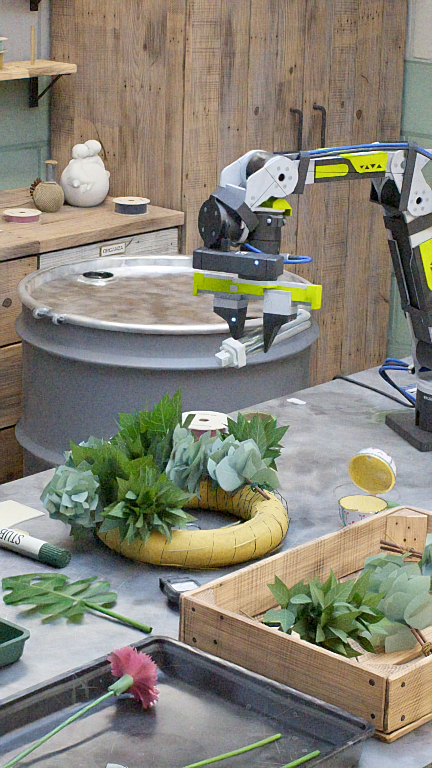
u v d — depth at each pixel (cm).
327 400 299.8
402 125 502.9
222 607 209.6
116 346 357.4
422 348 278.5
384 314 514.1
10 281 405.1
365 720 184.0
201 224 253.4
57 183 471.7
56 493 232.7
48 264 412.6
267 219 252.5
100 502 233.2
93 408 363.1
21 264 406.5
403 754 185.7
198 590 205.8
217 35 437.7
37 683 198.7
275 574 215.9
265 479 245.6
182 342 355.9
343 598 198.3
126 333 356.1
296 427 285.9
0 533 234.6
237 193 252.6
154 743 185.7
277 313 254.8
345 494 257.7
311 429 285.1
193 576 228.2
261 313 375.4
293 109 462.9
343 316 499.9
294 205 473.5
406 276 273.4
